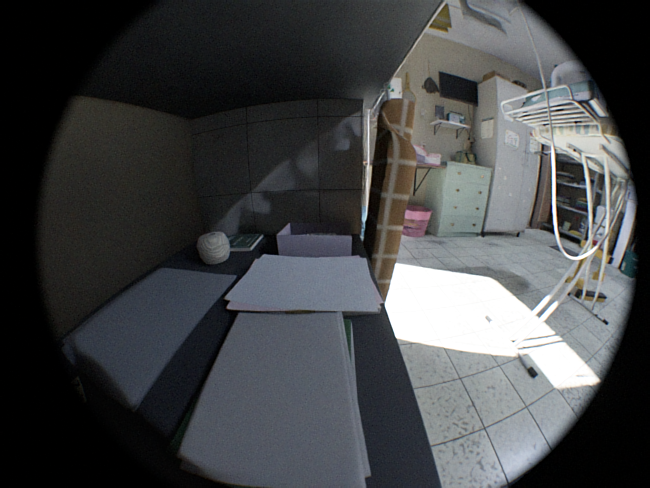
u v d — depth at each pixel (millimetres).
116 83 124
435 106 1611
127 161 238
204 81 234
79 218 147
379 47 192
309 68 256
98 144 161
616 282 600
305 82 311
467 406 375
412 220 1890
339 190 494
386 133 334
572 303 633
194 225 486
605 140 155
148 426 66
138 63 115
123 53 81
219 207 506
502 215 1708
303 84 319
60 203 107
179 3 61
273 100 391
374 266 402
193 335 176
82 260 152
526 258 1282
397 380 139
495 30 649
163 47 112
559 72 168
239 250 419
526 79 1388
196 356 150
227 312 223
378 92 359
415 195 2087
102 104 141
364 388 134
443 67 1505
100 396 62
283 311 220
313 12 124
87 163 148
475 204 1693
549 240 1712
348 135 442
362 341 187
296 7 113
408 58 1496
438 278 1111
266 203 505
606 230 314
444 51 1418
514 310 731
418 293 978
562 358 379
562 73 163
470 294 920
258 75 260
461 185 1625
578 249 1362
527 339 541
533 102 278
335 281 280
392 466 70
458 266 1244
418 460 71
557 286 477
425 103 1694
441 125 1742
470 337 639
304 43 184
